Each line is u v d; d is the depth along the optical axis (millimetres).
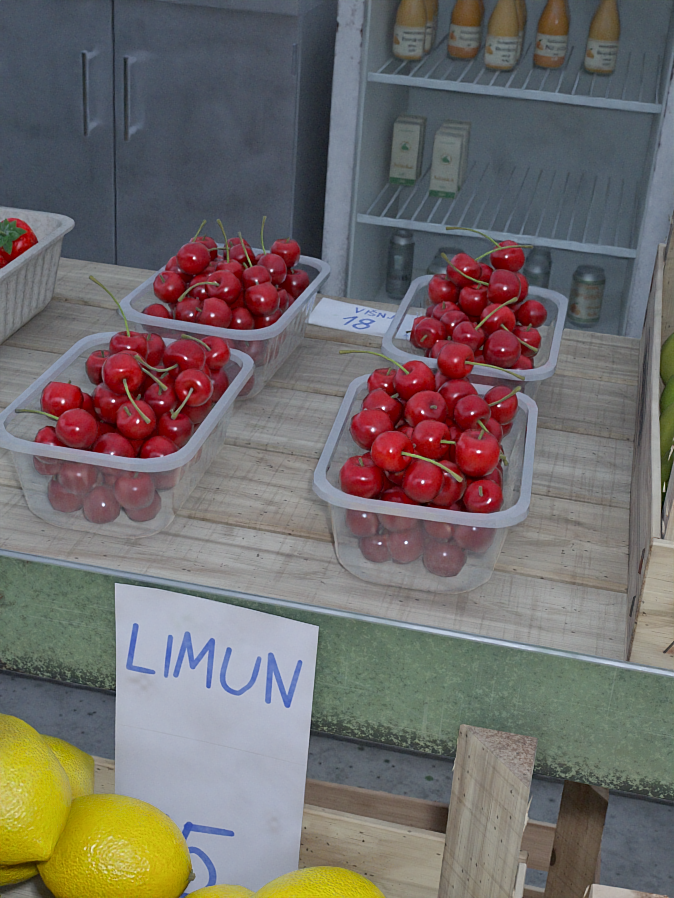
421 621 590
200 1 2180
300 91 2259
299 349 855
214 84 2258
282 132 2268
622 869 1676
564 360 868
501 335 718
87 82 2266
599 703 554
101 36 2265
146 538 637
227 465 708
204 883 634
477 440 583
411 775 1806
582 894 1059
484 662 558
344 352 638
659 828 1746
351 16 2198
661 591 534
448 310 770
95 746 1817
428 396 634
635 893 576
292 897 475
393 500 590
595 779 571
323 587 609
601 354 881
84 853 532
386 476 604
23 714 1867
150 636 586
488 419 630
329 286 2415
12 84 2337
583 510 690
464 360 654
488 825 558
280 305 806
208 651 582
